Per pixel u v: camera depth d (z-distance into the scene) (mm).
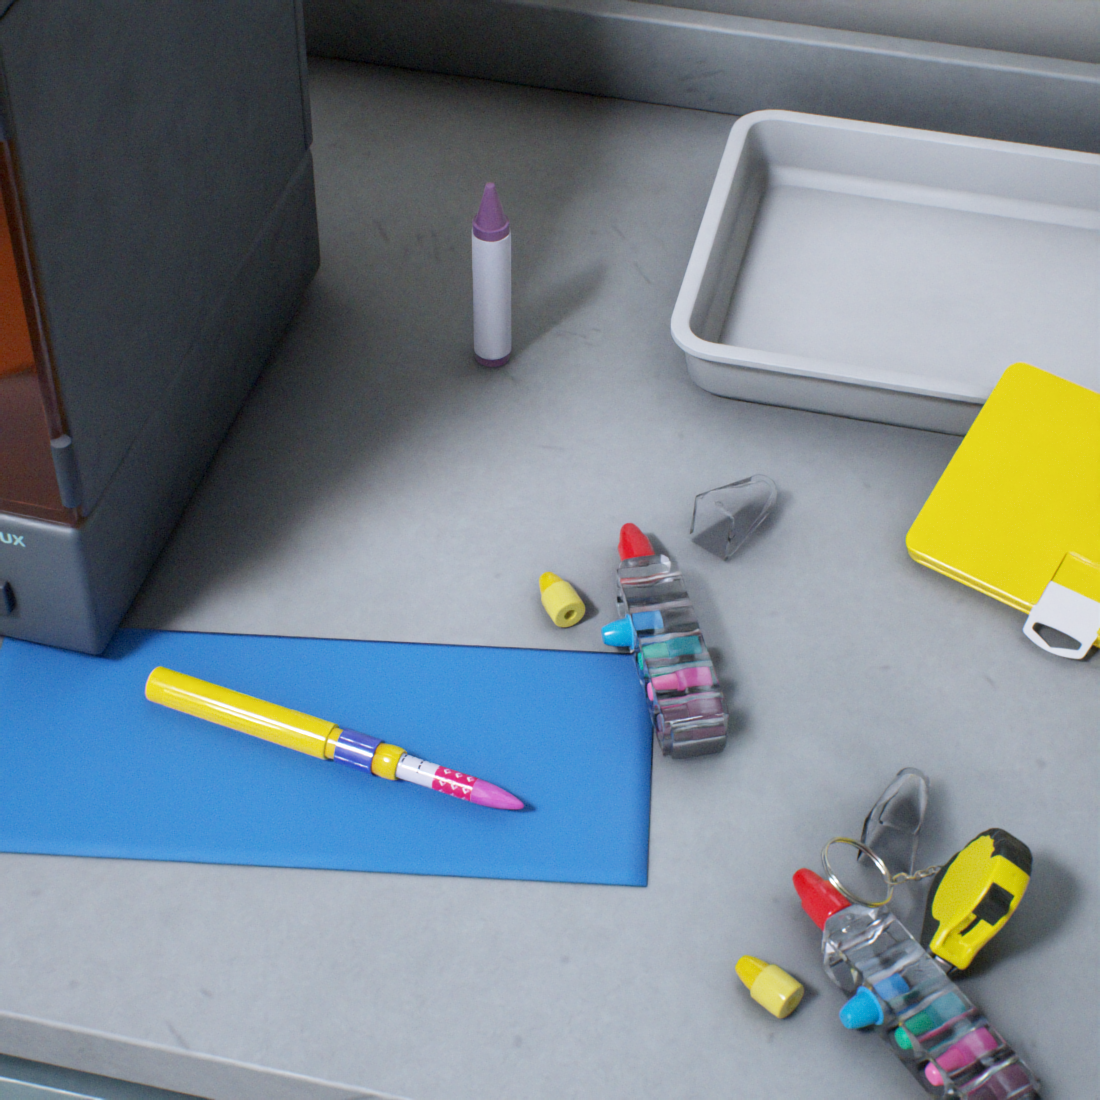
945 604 939
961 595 942
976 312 1065
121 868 841
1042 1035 794
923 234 1107
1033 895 836
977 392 978
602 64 1180
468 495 982
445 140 1166
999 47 1160
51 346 799
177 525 968
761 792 868
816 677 910
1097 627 915
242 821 856
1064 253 1097
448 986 806
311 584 944
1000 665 915
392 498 981
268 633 925
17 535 862
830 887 817
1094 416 952
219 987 805
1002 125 1149
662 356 1048
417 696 900
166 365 906
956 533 946
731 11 1182
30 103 743
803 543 963
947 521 949
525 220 1119
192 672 908
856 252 1097
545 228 1115
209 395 961
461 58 1198
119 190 827
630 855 846
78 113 780
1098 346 1049
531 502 979
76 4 762
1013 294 1075
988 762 880
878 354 1044
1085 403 956
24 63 733
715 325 1055
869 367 1037
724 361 997
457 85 1201
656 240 1109
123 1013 797
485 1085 778
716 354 996
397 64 1210
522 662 913
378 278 1087
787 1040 791
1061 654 914
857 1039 792
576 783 870
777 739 887
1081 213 1113
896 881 815
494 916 827
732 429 1013
